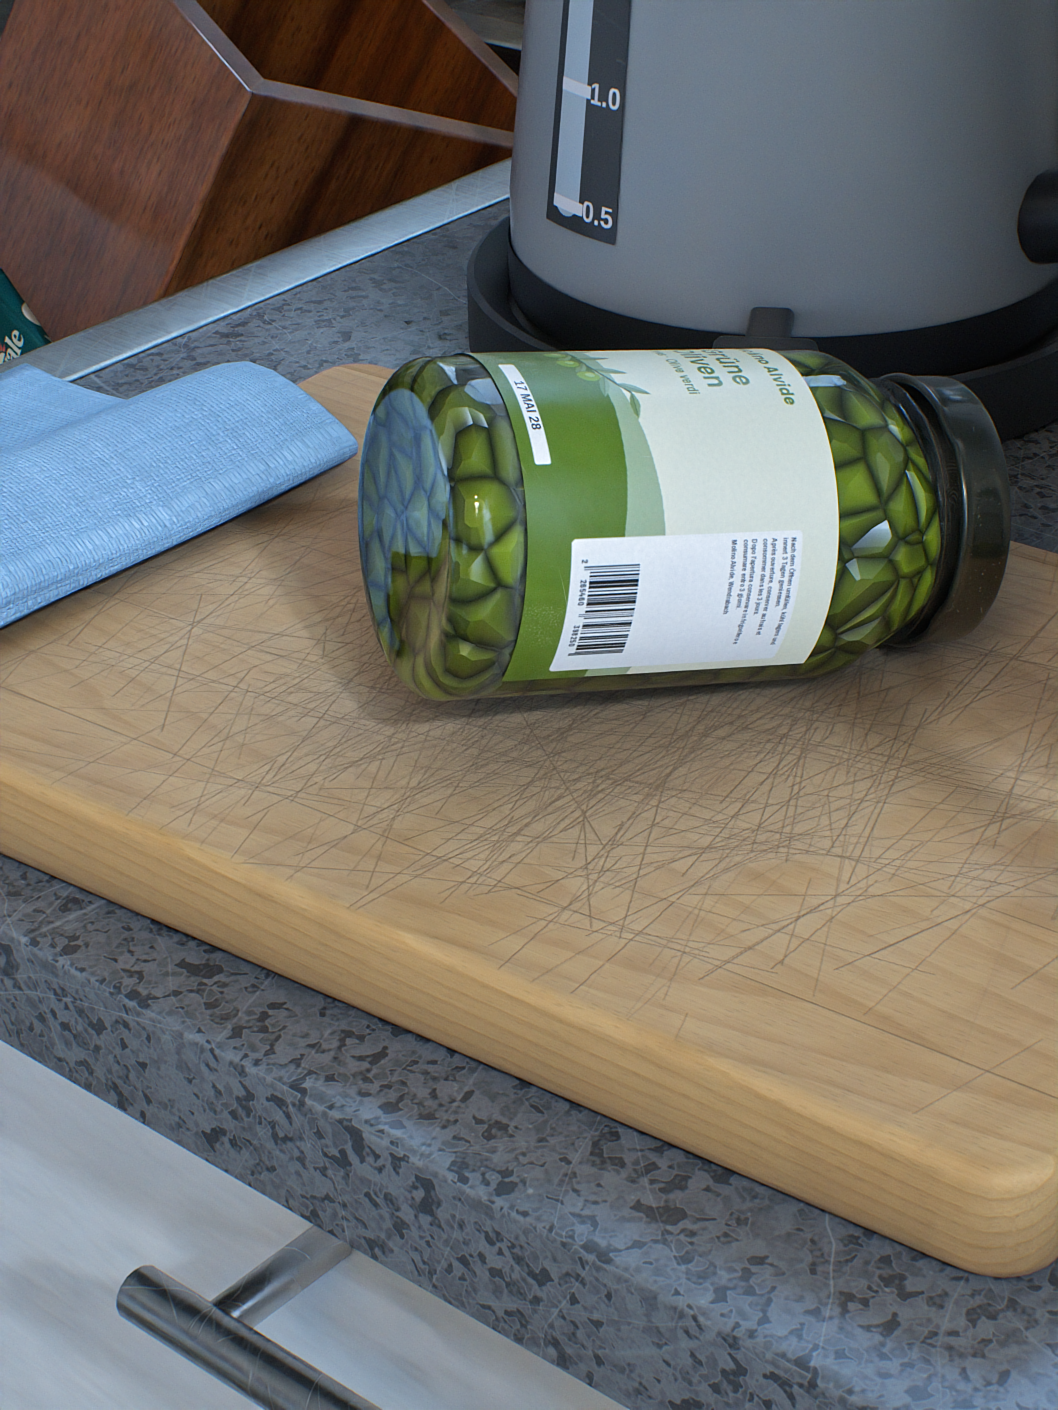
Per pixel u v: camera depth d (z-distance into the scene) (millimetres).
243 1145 503
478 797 527
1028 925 486
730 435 517
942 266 691
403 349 775
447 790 530
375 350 775
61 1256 654
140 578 609
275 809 525
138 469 618
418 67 1020
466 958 482
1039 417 714
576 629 510
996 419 705
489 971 479
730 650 528
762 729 547
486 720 552
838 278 686
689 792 527
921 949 481
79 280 931
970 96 678
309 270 826
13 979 535
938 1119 440
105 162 921
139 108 906
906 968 476
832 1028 462
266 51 1026
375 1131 475
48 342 954
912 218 683
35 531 592
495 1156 469
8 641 585
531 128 722
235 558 617
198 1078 505
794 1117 447
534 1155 469
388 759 540
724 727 548
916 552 534
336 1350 588
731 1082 453
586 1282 450
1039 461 703
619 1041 465
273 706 559
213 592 603
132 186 908
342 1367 590
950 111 676
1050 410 717
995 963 477
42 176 953
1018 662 568
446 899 497
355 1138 478
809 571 522
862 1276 441
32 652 581
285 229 902
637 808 523
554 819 520
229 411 640
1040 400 712
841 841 511
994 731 544
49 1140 636
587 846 511
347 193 905
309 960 506
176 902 523
